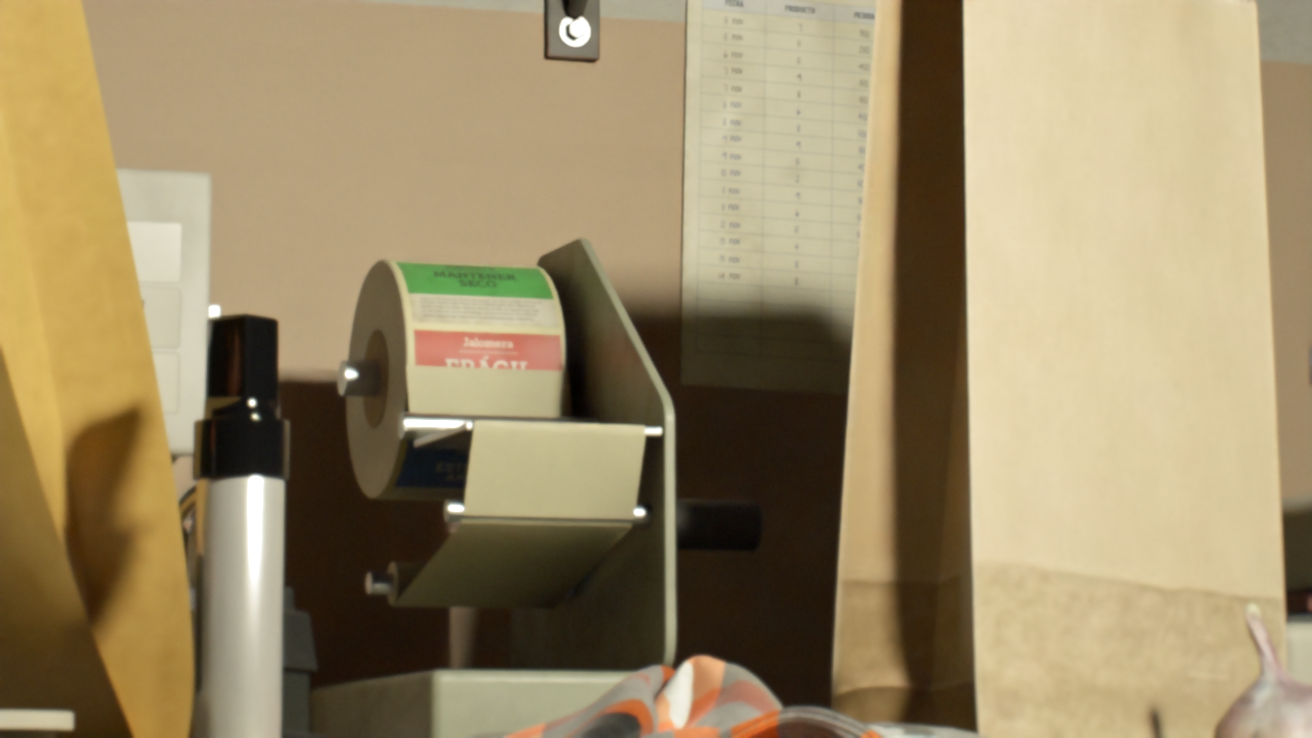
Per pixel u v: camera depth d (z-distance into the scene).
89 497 1.115
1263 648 1.282
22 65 1.099
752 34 1.702
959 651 1.303
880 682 1.328
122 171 1.559
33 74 1.100
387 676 1.597
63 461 1.110
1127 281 1.363
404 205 1.637
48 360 1.107
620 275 1.663
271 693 1.055
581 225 1.661
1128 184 1.372
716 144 1.686
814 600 1.665
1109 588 1.332
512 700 1.363
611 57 1.680
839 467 1.680
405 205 1.637
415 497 1.494
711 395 1.667
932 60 1.382
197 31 1.621
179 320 1.555
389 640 1.601
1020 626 1.304
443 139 1.648
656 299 1.666
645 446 1.411
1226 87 1.424
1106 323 1.353
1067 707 1.309
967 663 1.296
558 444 1.381
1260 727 1.255
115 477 1.115
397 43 1.649
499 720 1.361
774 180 1.692
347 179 1.631
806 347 1.683
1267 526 1.388
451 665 1.607
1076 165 1.356
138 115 1.606
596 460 1.387
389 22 1.650
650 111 1.681
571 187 1.663
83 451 1.113
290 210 1.620
